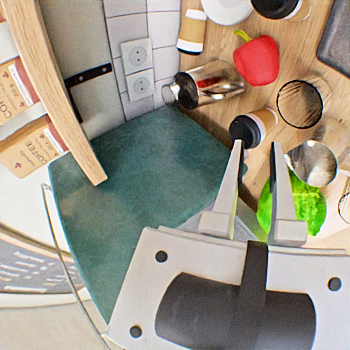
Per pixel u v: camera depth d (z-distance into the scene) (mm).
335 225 274
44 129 218
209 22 293
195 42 313
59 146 258
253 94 322
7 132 264
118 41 307
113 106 433
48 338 792
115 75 367
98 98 386
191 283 55
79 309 1601
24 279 602
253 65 222
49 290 894
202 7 278
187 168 343
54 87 140
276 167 91
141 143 382
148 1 269
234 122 273
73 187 305
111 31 280
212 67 306
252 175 452
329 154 236
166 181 323
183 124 427
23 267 546
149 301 60
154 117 442
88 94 360
